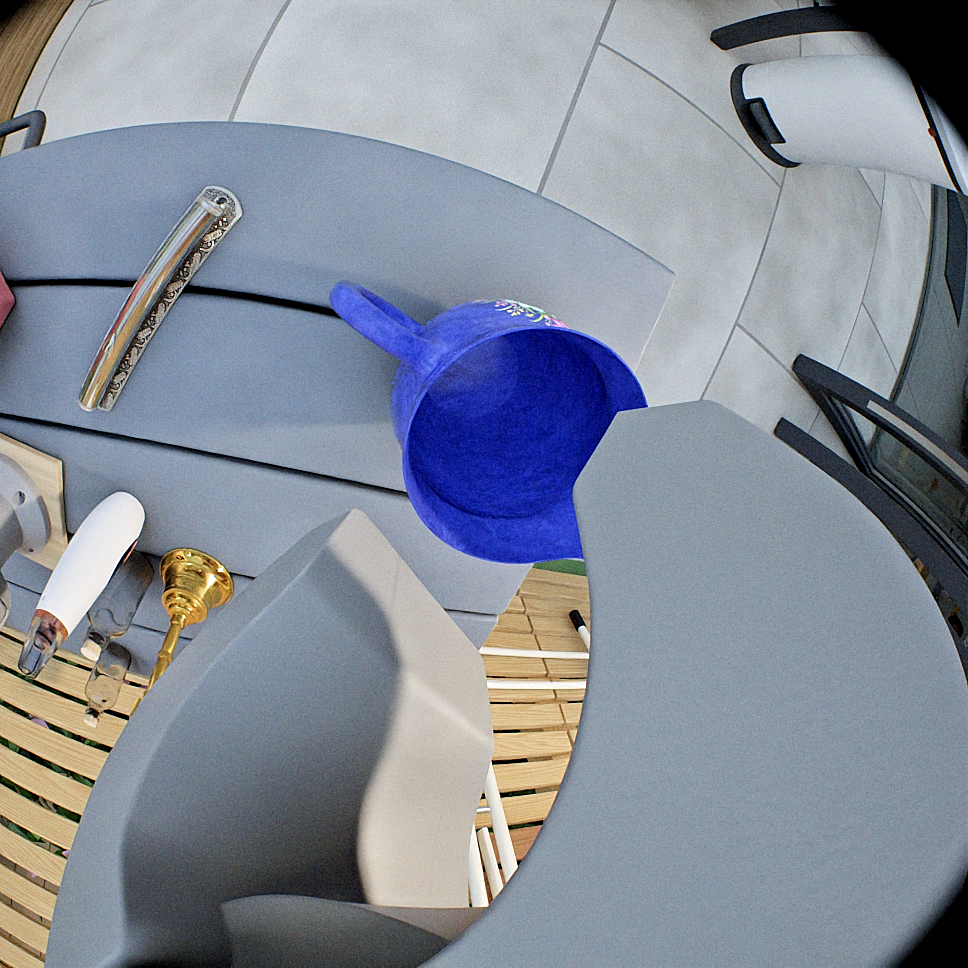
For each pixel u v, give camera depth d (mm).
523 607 892
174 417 229
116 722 396
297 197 166
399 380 161
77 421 215
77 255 151
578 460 193
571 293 212
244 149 142
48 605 159
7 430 202
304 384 230
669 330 752
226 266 182
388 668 68
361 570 72
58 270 152
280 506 278
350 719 60
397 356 135
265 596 57
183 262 173
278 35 318
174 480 255
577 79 419
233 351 212
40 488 228
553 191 576
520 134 505
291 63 370
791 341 762
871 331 717
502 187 173
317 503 280
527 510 191
